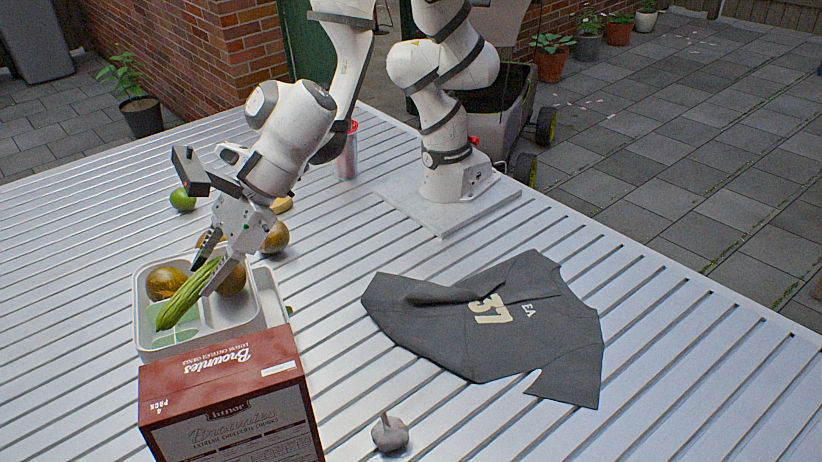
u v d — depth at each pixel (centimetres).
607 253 133.0
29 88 481.1
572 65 456.3
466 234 141.5
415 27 367.0
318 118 90.8
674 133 360.3
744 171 321.7
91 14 495.5
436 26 122.2
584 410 100.0
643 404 100.3
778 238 274.2
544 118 343.8
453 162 144.2
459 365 107.5
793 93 395.3
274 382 72.7
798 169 320.3
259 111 94.2
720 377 103.9
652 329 113.8
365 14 99.5
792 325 113.1
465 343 113.1
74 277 136.7
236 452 76.7
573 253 133.9
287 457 80.8
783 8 475.4
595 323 115.6
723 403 99.7
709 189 309.7
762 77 418.6
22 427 103.7
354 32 99.8
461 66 128.4
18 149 392.9
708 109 383.5
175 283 108.3
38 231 152.8
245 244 93.5
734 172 321.3
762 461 90.9
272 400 73.8
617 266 129.1
